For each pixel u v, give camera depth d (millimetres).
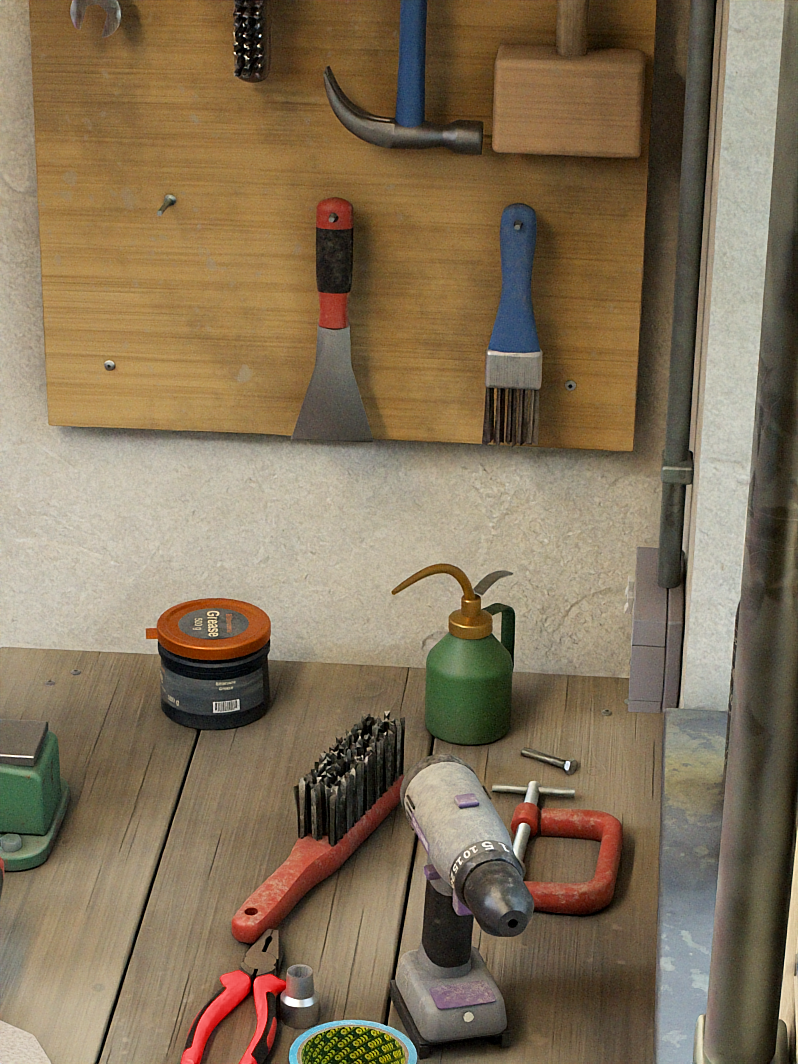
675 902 2073
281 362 2641
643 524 2726
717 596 2266
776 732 748
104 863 2469
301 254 2584
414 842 2505
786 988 858
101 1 2433
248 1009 2285
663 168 2541
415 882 2445
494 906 2052
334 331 2576
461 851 2099
